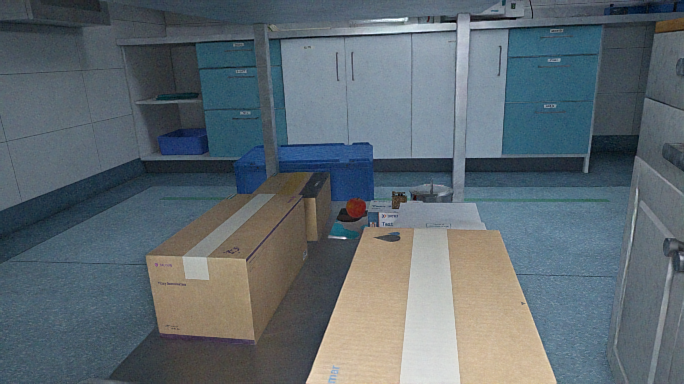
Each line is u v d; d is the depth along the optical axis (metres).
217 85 2.946
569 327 1.274
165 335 0.911
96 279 1.670
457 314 0.466
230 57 2.883
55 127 2.439
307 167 1.942
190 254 0.858
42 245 2.009
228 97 2.960
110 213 2.405
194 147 3.183
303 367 0.812
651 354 0.828
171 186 2.881
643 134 0.960
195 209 2.415
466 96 1.533
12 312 1.467
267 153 1.685
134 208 2.473
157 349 0.880
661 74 0.871
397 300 0.497
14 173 2.190
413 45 2.717
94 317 1.419
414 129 2.859
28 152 2.268
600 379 1.071
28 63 2.267
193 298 0.873
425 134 2.859
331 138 2.947
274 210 1.089
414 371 0.383
